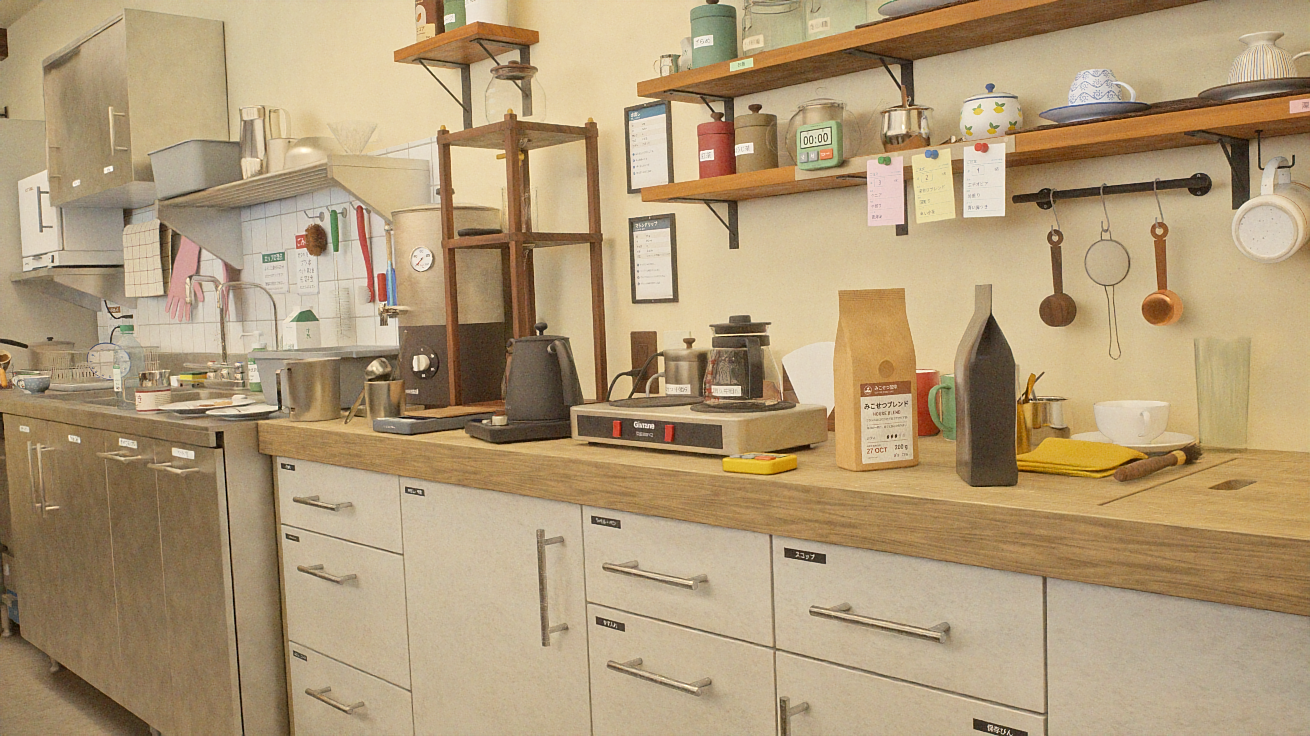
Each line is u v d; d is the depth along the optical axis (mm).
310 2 3065
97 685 2940
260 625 2333
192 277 3174
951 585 1182
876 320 1371
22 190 4209
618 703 1584
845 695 1293
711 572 1435
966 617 1172
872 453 1354
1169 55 1448
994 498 1147
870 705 1269
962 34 1557
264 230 3339
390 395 2081
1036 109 1586
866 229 1809
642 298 2190
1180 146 1433
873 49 1635
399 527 1978
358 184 2556
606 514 1574
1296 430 1370
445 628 1894
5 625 3916
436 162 2660
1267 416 1393
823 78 1842
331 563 2171
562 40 2314
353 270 2975
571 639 1651
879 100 1773
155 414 2590
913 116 1590
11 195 4261
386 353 2556
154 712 2637
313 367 2259
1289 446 1377
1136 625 1041
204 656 2384
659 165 2132
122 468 2671
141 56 3297
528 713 1741
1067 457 1307
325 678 2226
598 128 2253
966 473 1230
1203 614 996
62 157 3836
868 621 1209
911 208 1745
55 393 3508
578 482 1582
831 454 1513
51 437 3075
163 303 3956
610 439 1651
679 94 1920
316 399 2266
